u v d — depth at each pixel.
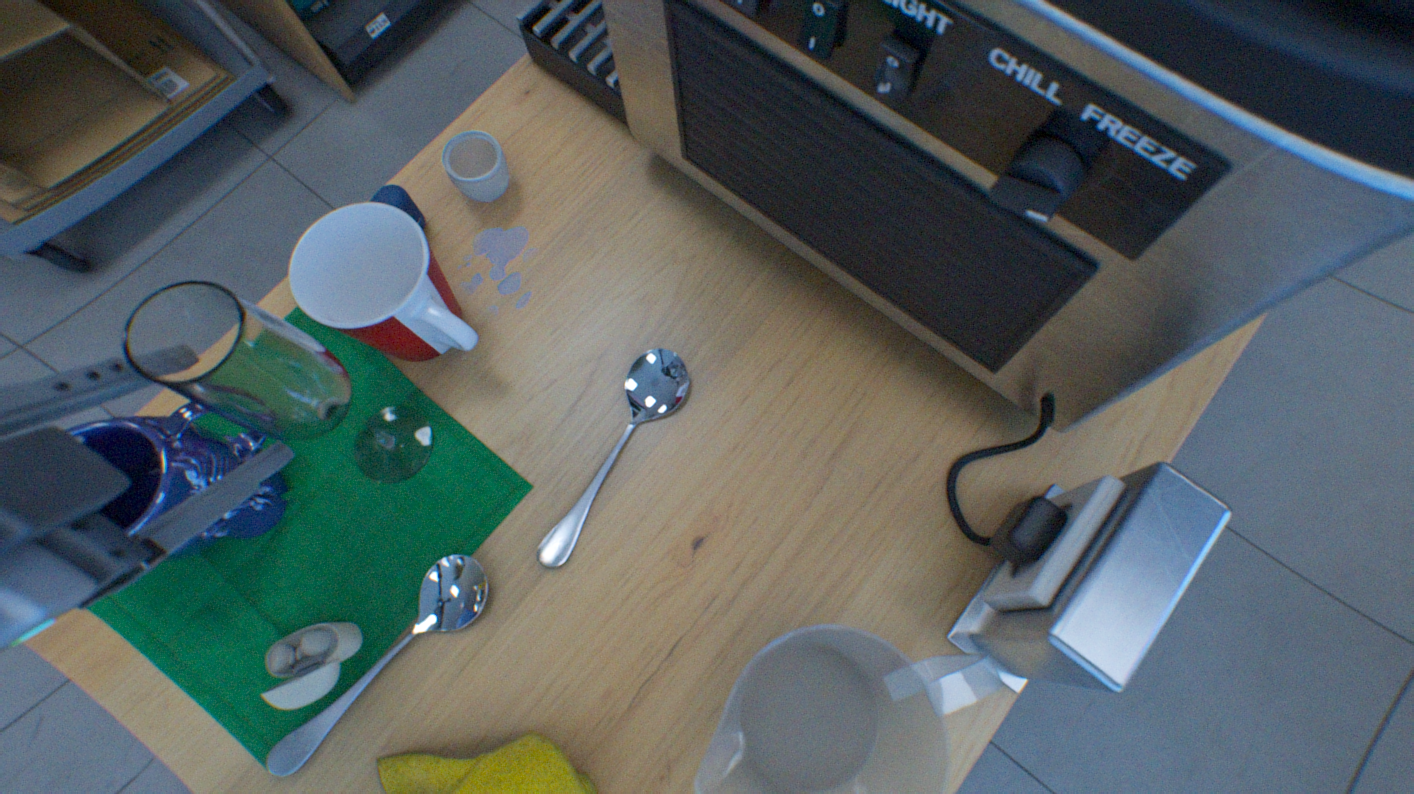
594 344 0.568
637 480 0.536
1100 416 0.545
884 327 0.569
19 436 0.274
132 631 0.510
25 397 0.314
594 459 0.541
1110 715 1.313
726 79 0.431
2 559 0.270
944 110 0.335
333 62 1.673
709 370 0.561
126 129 1.494
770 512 0.528
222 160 1.684
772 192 0.494
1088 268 0.354
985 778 1.286
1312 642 1.346
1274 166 0.258
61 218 1.465
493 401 0.556
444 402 0.556
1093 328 0.392
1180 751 1.294
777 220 0.519
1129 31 0.250
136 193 1.660
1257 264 0.293
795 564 0.517
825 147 0.418
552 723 0.489
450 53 1.764
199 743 0.489
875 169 0.402
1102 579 0.375
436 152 0.622
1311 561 1.387
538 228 0.599
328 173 1.670
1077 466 0.534
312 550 0.524
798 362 0.561
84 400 0.331
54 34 1.350
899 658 0.497
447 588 0.513
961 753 0.480
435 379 0.562
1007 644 0.431
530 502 0.533
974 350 0.482
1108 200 0.313
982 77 0.307
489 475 0.538
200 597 0.515
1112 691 0.364
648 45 0.463
